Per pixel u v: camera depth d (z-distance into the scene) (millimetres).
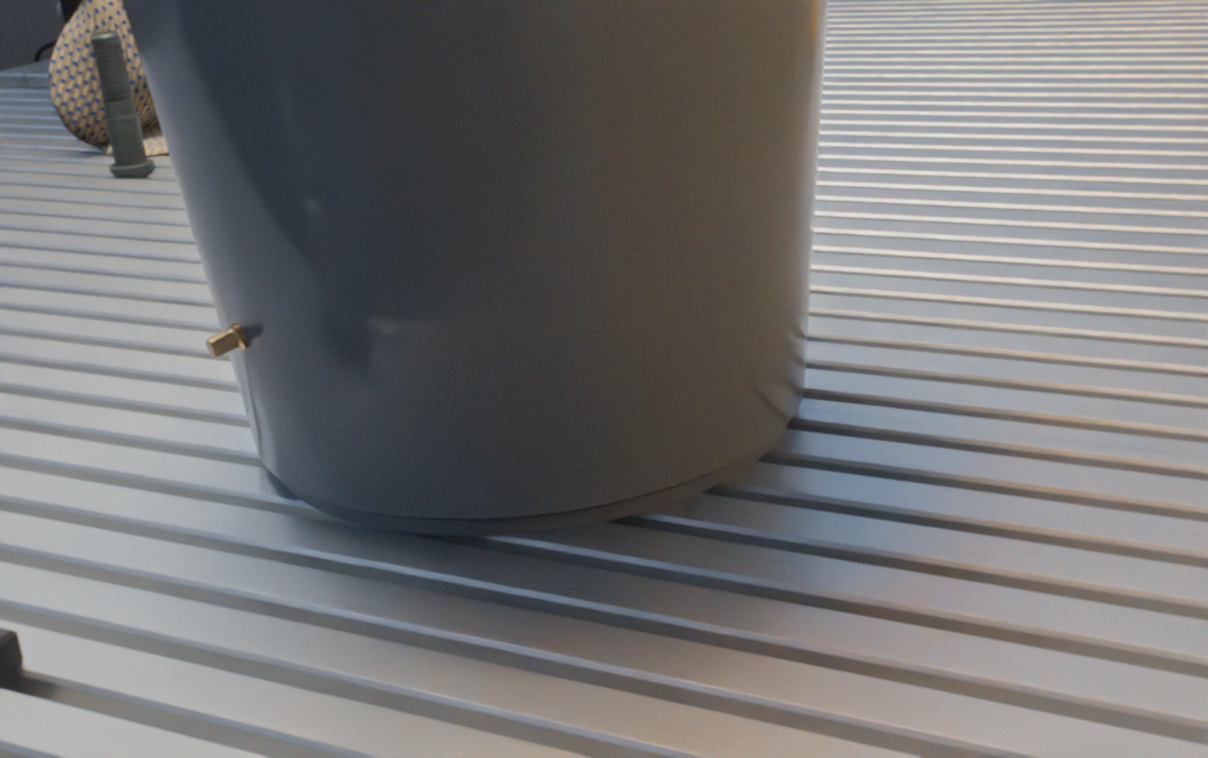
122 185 1094
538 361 511
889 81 1196
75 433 677
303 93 481
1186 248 767
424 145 479
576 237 495
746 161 519
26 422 690
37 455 650
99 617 516
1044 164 939
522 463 527
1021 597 476
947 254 792
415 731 438
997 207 866
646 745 423
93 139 1187
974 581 498
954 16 1434
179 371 730
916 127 1050
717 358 539
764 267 544
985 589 482
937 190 911
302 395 543
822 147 1023
